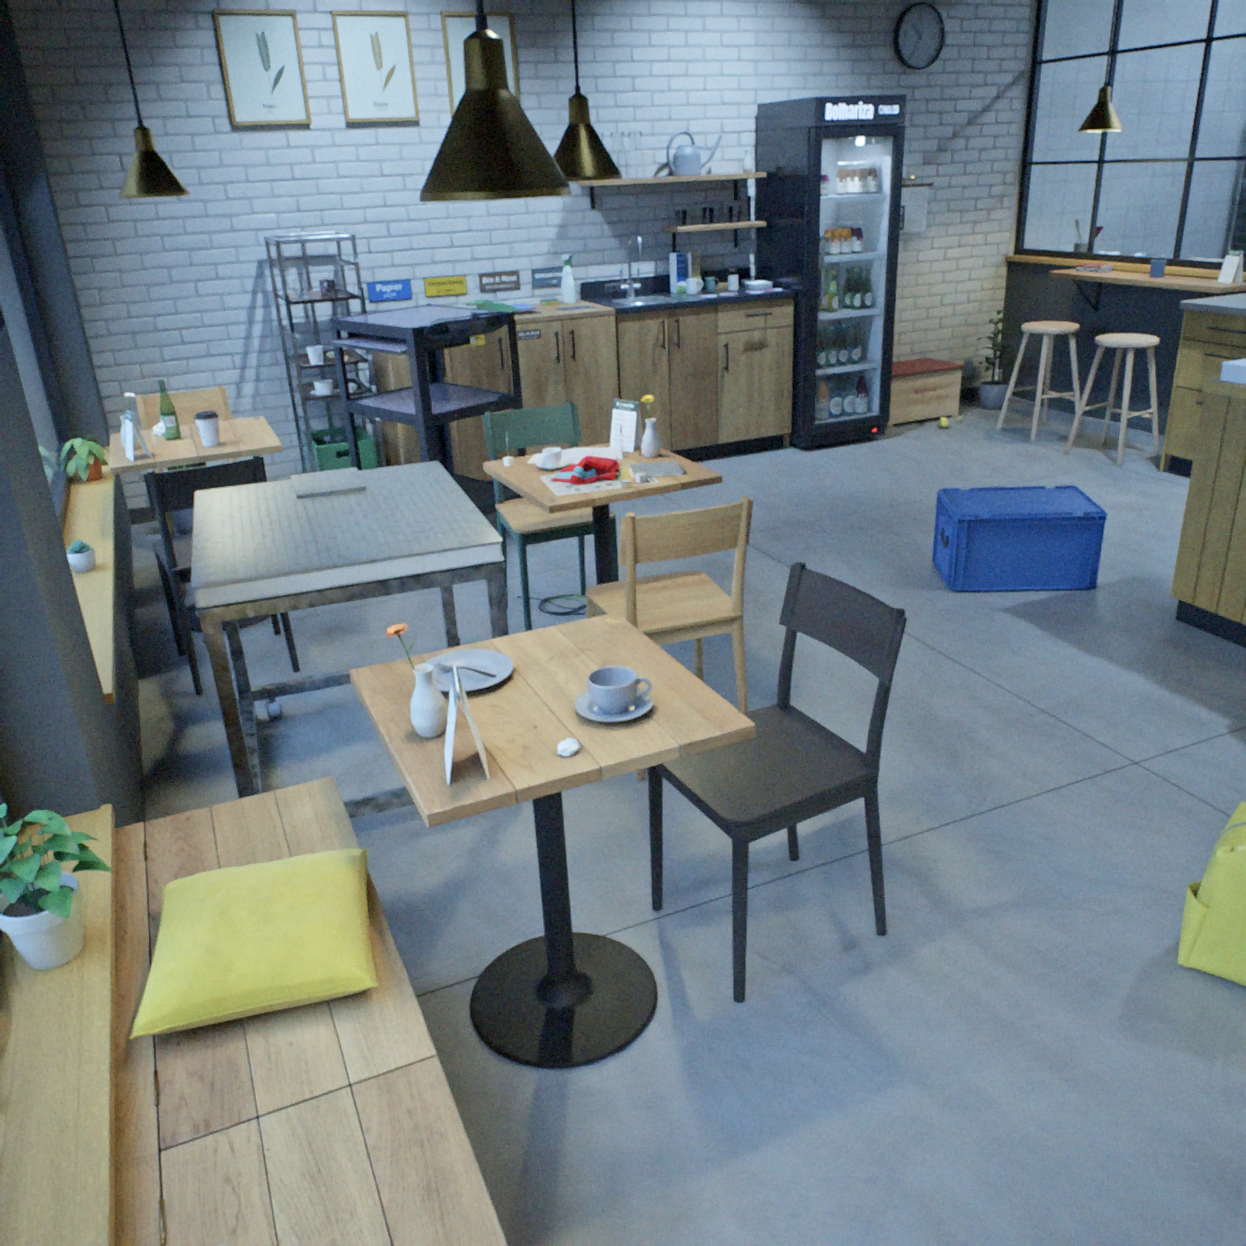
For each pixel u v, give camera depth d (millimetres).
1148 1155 1914
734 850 2154
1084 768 3107
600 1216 1848
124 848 2139
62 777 2128
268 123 5307
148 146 3778
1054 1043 2161
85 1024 1621
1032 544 4289
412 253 5820
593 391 5936
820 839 2838
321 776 3242
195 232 5365
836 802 2258
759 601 4377
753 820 2127
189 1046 1641
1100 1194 1847
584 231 6163
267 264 5549
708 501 5687
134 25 4971
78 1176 1372
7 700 2036
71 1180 1367
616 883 2701
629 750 1836
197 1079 1580
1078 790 3003
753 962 2415
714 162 6337
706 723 1912
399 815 3028
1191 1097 2026
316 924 1745
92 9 4889
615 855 2810
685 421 6267
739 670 3151
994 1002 2272
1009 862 2714
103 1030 1608
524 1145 1988
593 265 6255
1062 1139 1952
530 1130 2019
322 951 1697
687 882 2693
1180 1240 1764
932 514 5328
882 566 4689
